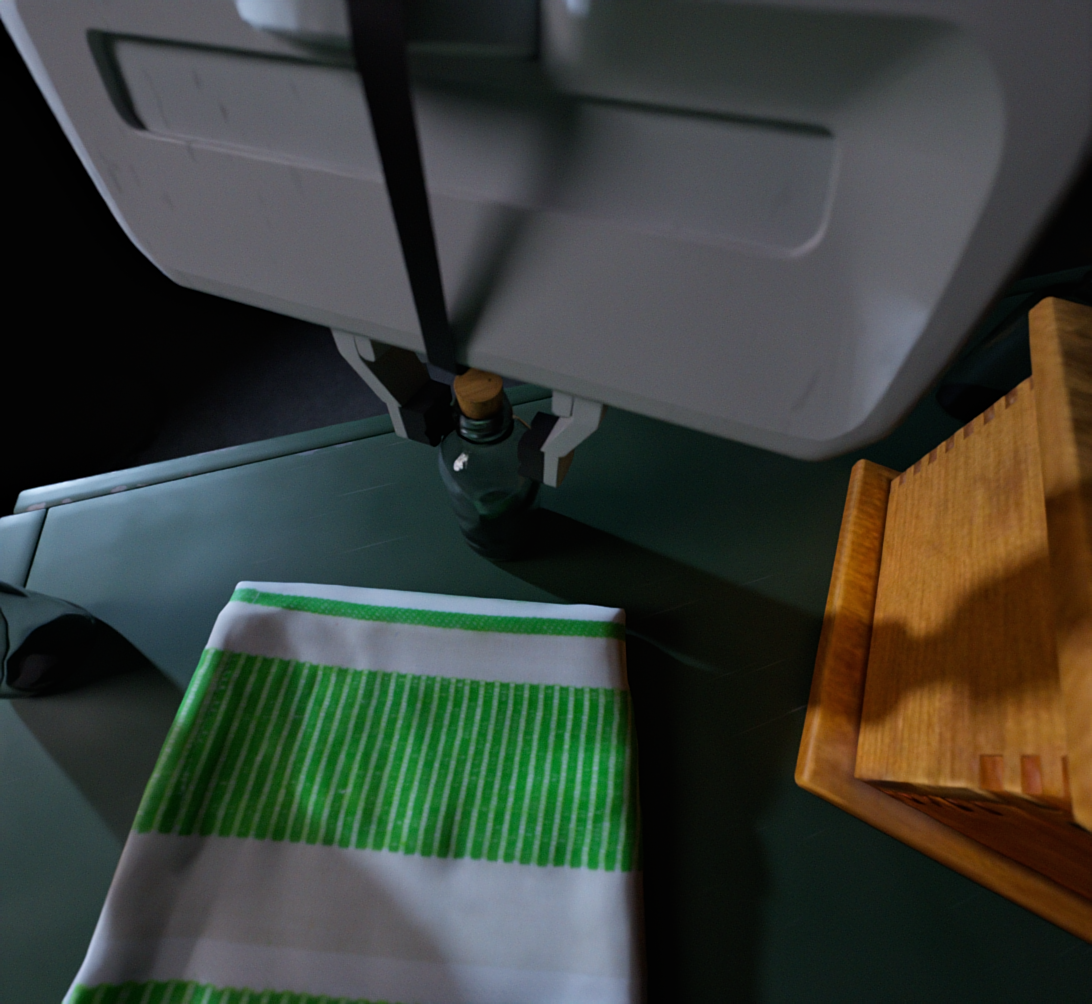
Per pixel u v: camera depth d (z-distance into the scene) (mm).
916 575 175
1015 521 140
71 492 227
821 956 143
